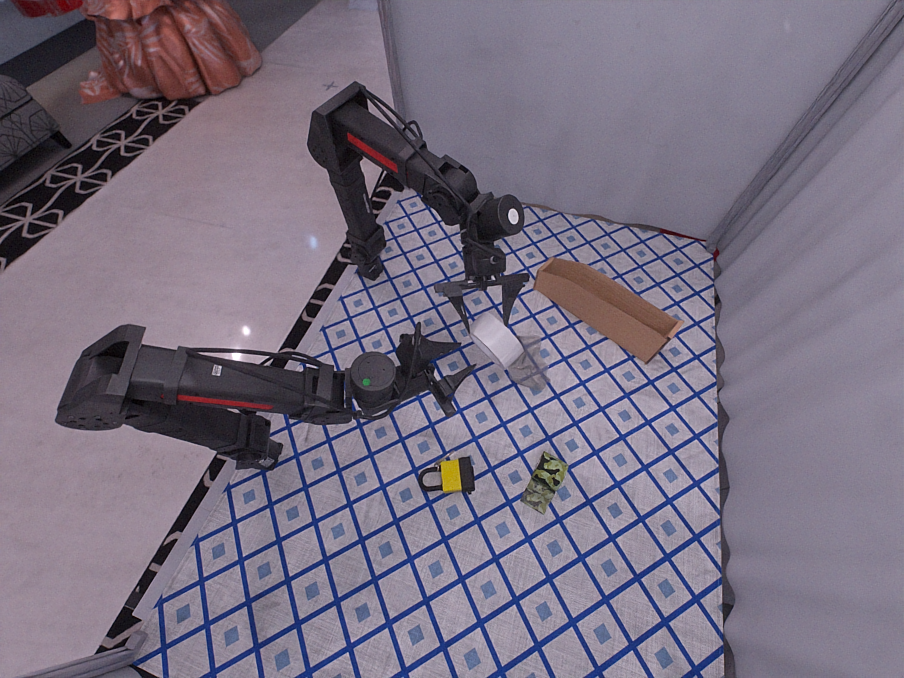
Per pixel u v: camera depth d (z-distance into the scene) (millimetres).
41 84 3343
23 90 2502
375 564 654
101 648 1308
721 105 775
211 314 2031
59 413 396
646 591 628
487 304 935
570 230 1061
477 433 769
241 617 619
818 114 707
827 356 563
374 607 623
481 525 683
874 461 451
